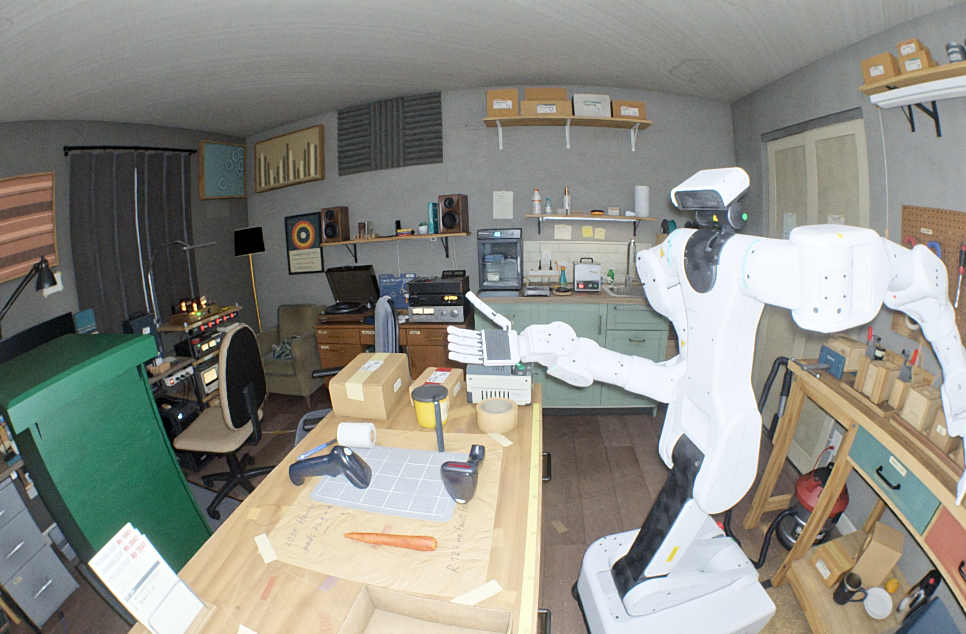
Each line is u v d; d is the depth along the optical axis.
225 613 0.359
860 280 0.338
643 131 2.415
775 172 1.880
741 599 0.711
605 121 2.291
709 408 0.624
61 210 1.098
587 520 1.631
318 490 0.680
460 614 0.388
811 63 1.101
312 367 2.782
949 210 0.488
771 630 0.787
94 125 1.173
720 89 1.952
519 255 2.480
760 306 0.539
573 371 0.848
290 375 2.734
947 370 0.296
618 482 1.882
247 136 2.786
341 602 0.430
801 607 0.817
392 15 1.305
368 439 0.809
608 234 2.703
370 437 0.824
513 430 0.914
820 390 0.934
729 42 1.260
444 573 0.499
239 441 1.527
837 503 0.930
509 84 2.421
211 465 1.969
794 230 0.388
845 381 0.868
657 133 2.400
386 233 2.938
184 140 2.065
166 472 0.843
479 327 2.474
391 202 2.856
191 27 0.875
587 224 2.705
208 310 2.088
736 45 1.265
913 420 0.516
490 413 0.905
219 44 1.120
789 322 1.916
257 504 0.619
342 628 0.334
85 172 1.190
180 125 1.940
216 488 1.757
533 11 1.331
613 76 2.117
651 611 0.765
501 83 2.399
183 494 0.899
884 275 0.310
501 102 2.311
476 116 2.566
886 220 0.907
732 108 2.178
